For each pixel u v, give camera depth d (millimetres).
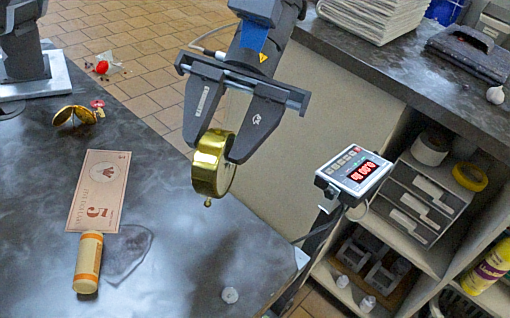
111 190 529
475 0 4210
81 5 3257
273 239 524
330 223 904
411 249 1239
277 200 1535
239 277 471
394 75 993
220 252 492
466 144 1193
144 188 544
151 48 2930
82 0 3336
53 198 499
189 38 3178
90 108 648
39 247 443
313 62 1137
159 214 516
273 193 1532
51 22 2940
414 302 1334
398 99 1011
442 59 1158
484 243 1016
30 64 630
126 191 533
